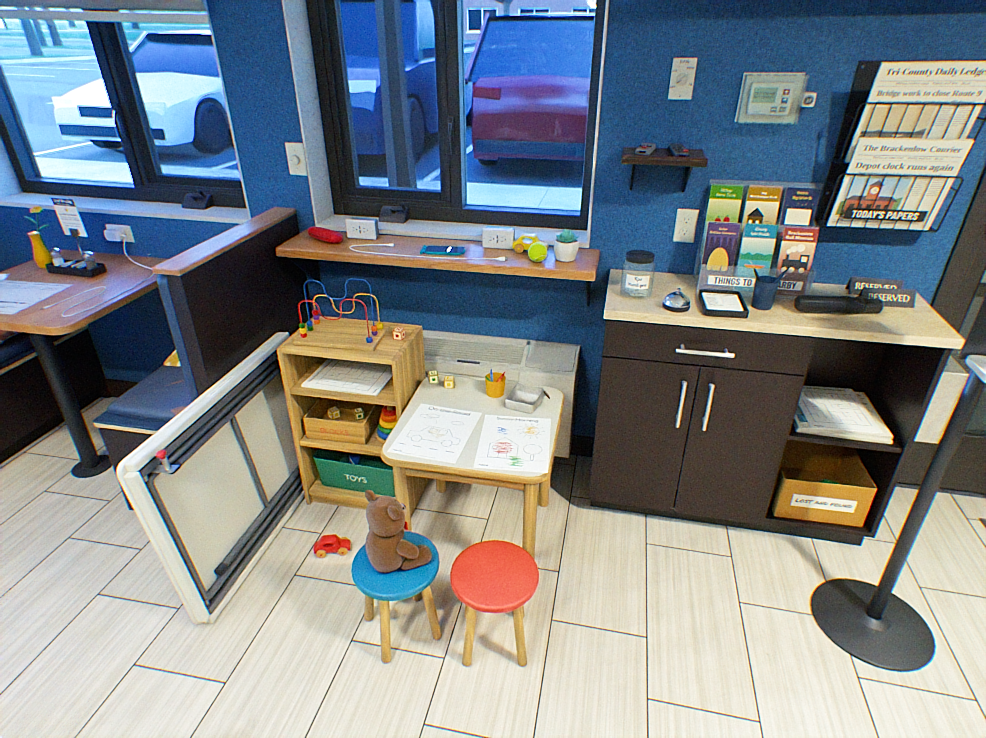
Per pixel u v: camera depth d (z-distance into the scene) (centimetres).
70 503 240.4
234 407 204.2
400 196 247.0
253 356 216.6
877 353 217.8
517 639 174.9
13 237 273.8
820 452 238.0
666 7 183.3
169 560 177.2
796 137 192.4
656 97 194.9
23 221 268.5
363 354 202.2
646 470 217.8
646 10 184.6
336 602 199.2
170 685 175.1
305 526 228.9
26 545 221.5
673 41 186.9
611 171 208.2
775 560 215.3
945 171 178.9
